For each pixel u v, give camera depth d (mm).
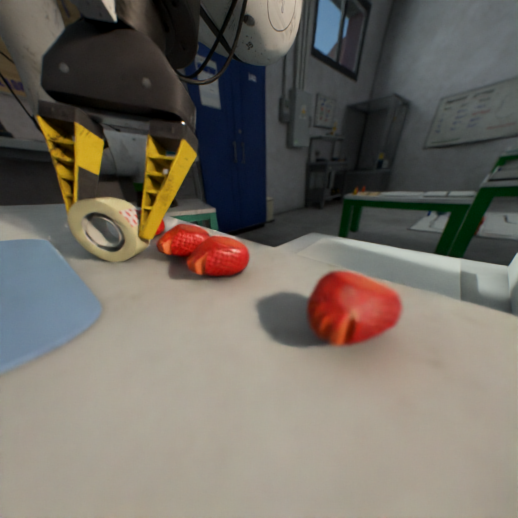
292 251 597
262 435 71
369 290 94
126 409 81
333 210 4175
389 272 425
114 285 161
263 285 157
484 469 68
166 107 175
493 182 1709
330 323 90
